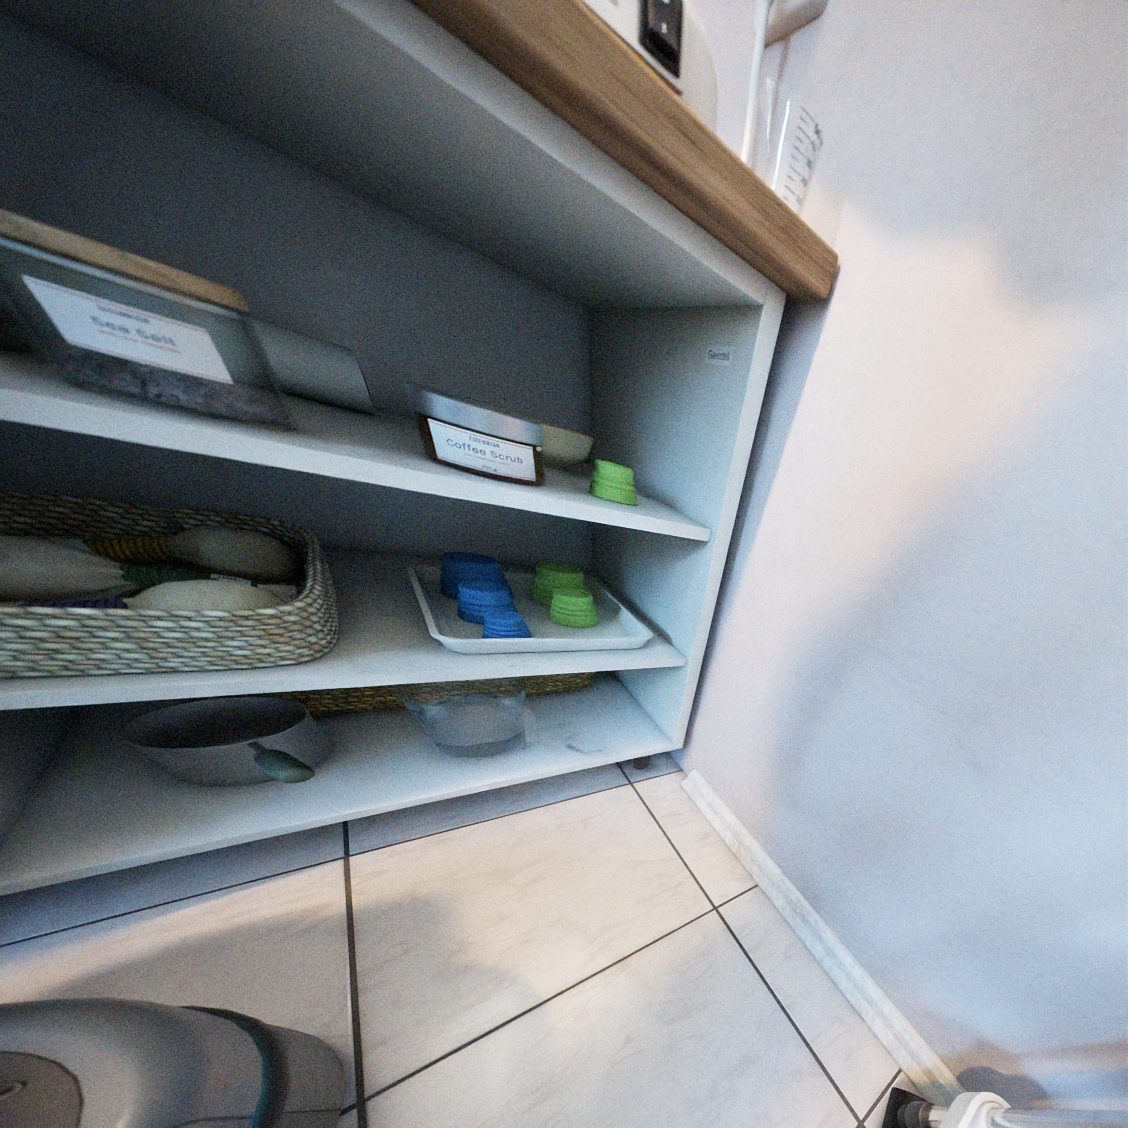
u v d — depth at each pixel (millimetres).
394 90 200
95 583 305
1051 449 228
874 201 260
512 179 247
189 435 216
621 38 190
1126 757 241
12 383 190
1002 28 197
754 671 507
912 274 255
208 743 442
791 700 467
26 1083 184
